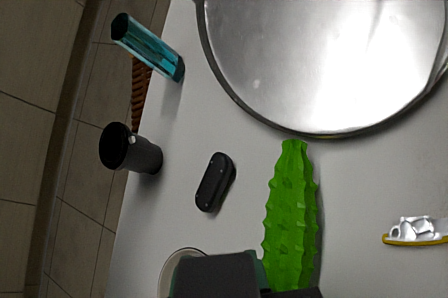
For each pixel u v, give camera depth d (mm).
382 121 310
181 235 408
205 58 432
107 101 1553
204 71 430
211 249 388
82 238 1499
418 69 313
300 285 301
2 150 1266
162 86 456
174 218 416
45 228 1594
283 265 298
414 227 293
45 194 1571
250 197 377
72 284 1491
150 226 430
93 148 1548
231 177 391
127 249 442
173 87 447
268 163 374
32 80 1349
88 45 1666
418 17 319
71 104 1637
